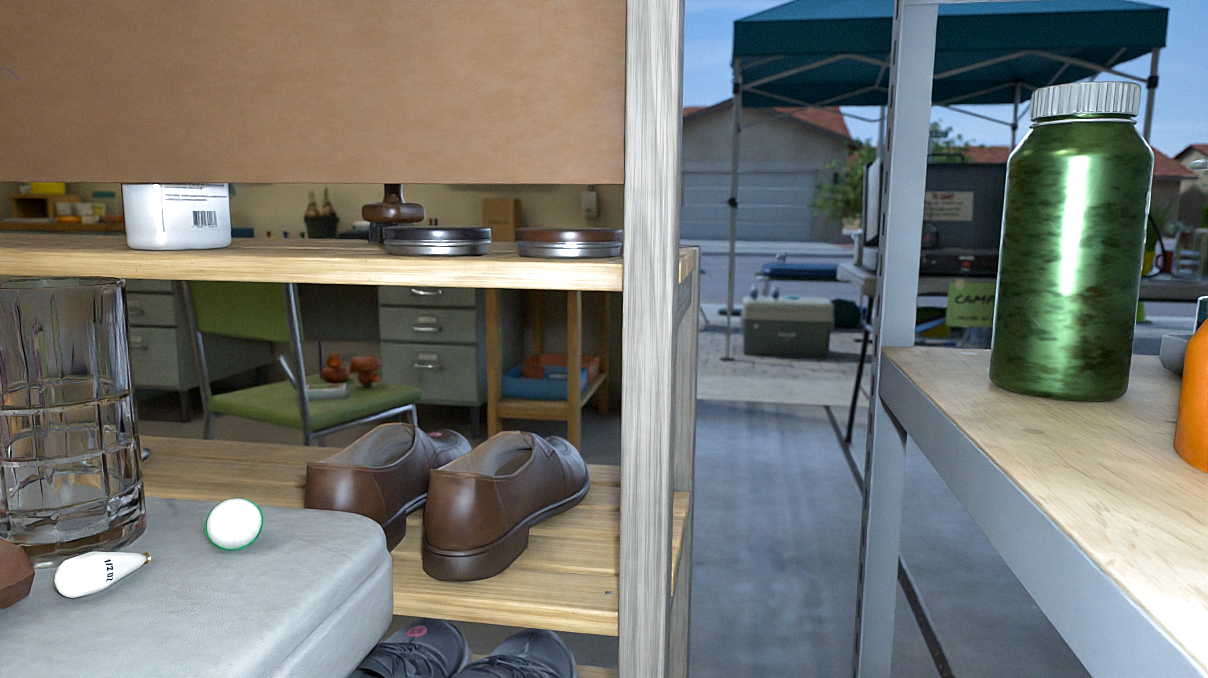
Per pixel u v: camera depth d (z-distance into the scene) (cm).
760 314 519.1
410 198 384.7
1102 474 38.6
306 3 52.0
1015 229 55.0
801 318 515.0
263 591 40.2
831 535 232.1
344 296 390.7
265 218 399.2
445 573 57.7
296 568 42.8
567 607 55.0
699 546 223.6
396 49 51.5
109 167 56.3
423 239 55.6
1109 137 51.1
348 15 51.6
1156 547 30.1
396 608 57.1
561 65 49.8
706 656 168.1
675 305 51.3
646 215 48.7
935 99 681.1
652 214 48.6
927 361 68.0
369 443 74.1
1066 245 52.2
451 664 83.6
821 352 517.3
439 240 55.9
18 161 57.4
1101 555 29.3
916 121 72.8
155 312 336.9
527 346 386.2
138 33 54.3
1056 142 52.4
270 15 52.5
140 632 36.2
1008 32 451.0
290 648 37.4
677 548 65.0
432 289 314.3
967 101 676.9
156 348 339.5
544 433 336.1
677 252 51.3
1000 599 194.3
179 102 54.6
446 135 51.8
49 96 56.2
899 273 75.1
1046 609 33.2
